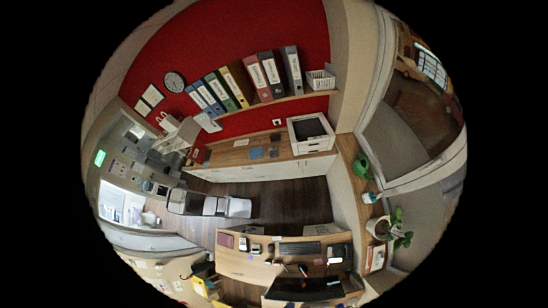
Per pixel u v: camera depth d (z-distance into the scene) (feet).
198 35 1.120
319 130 2.945
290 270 1.810
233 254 2.395
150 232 3.298
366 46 0.900
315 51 1.670
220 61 1.833
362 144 2.597
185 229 5.358
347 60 1.272
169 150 3.505
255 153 3.900
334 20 0.789
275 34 1.370
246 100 2.096
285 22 1.111
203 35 1.157
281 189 5.738
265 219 4.968
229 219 5.356
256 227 4.635
